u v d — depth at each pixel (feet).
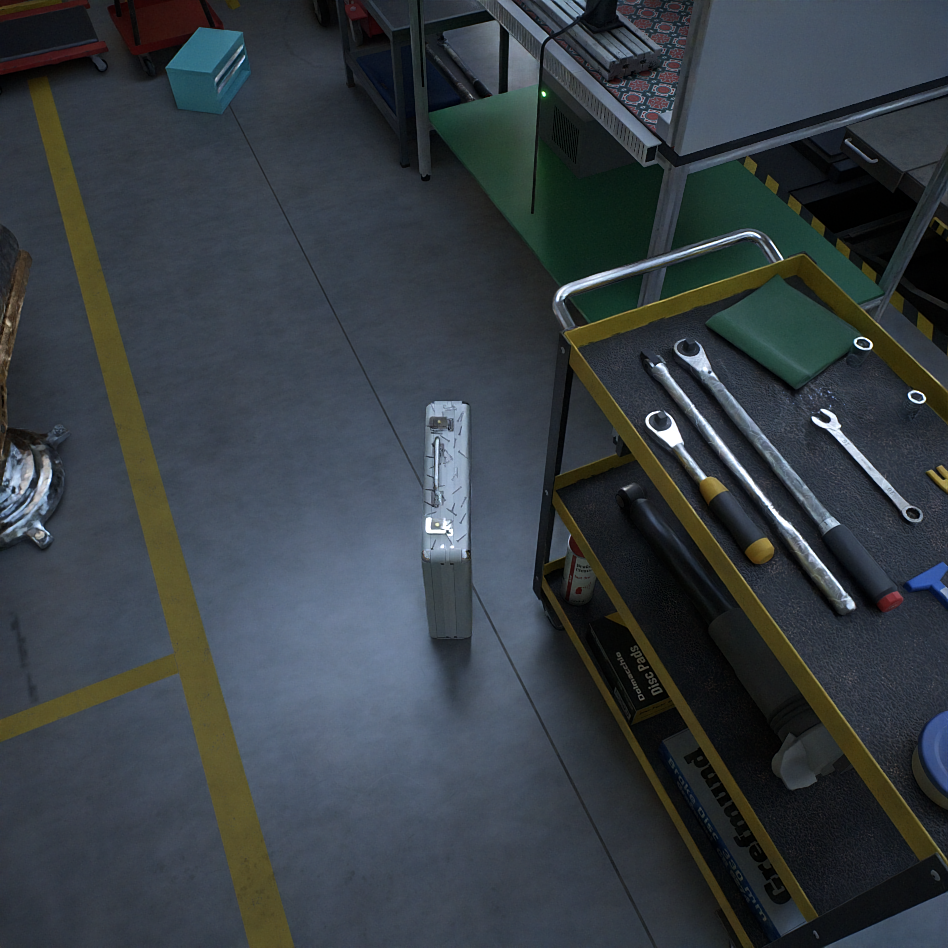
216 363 7.963
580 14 5.775
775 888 4.520
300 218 9.238
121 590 6.547
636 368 4.048
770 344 4.088
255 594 6.521
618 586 4.689
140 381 7.832
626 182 8.357
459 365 7.934
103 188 9.571
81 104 10.596
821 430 3.818
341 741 5.846
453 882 5.316
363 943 5.119
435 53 10.525
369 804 5.597
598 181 8.368
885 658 3.170
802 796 4.021
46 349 8.080
